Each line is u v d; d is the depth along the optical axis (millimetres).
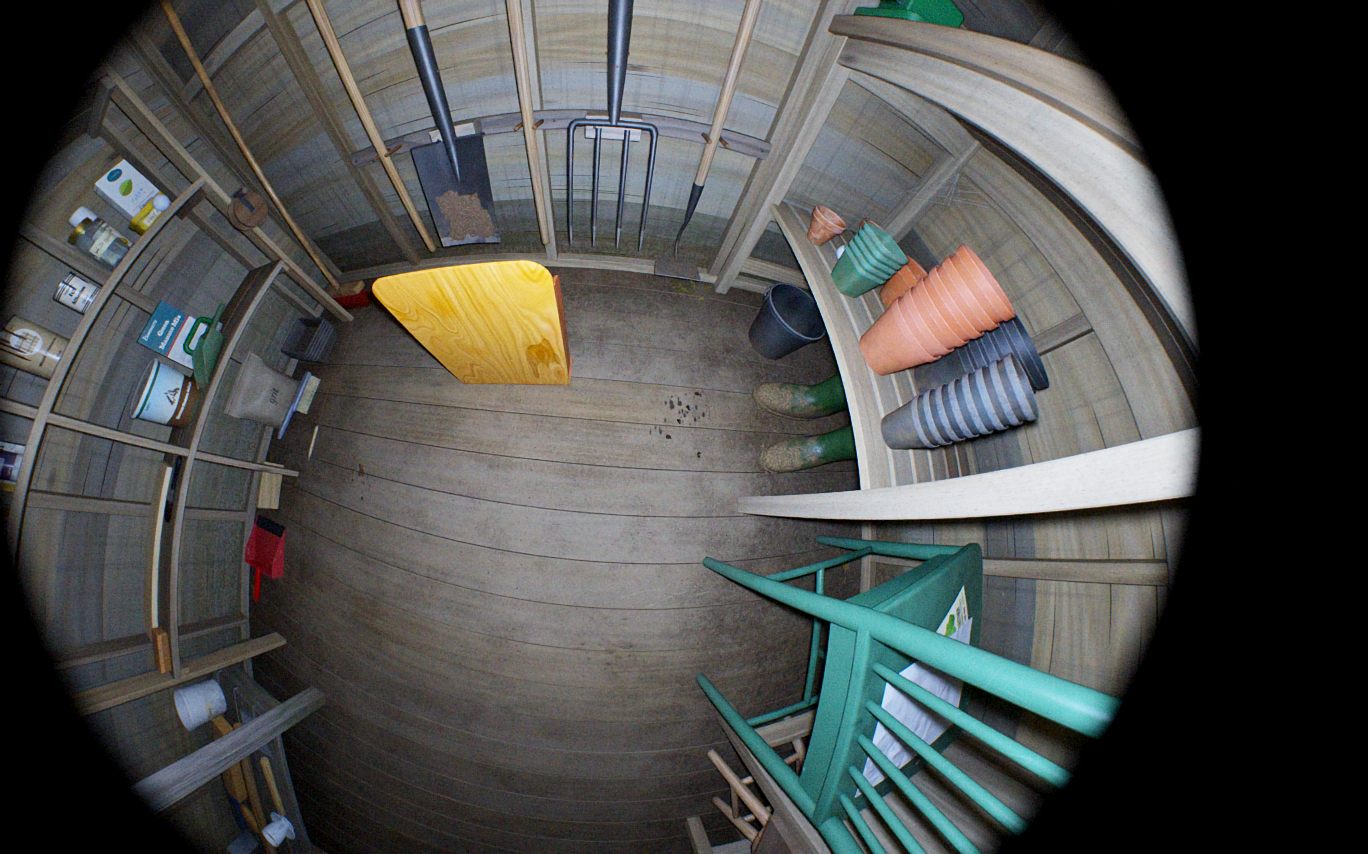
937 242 344
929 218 345
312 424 674
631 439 692
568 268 898
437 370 750
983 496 104
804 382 766
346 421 684
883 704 112
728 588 559
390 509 604
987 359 179
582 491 645
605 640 516
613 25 190
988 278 138
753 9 132
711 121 402
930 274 196
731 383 755
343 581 514
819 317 651
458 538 592
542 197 574
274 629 399
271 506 532
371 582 525
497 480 648
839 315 382
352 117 324
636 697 455
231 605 345
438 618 512
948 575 161
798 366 787
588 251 864
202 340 298
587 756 377
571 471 661
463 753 353
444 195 499
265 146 273
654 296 860
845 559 392
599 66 316
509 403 719
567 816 272
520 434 690
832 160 388
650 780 337
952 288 164
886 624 141
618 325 813
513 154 526
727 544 600
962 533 279
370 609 496
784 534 603
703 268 871
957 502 132
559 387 738
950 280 164
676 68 302
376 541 569
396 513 601
